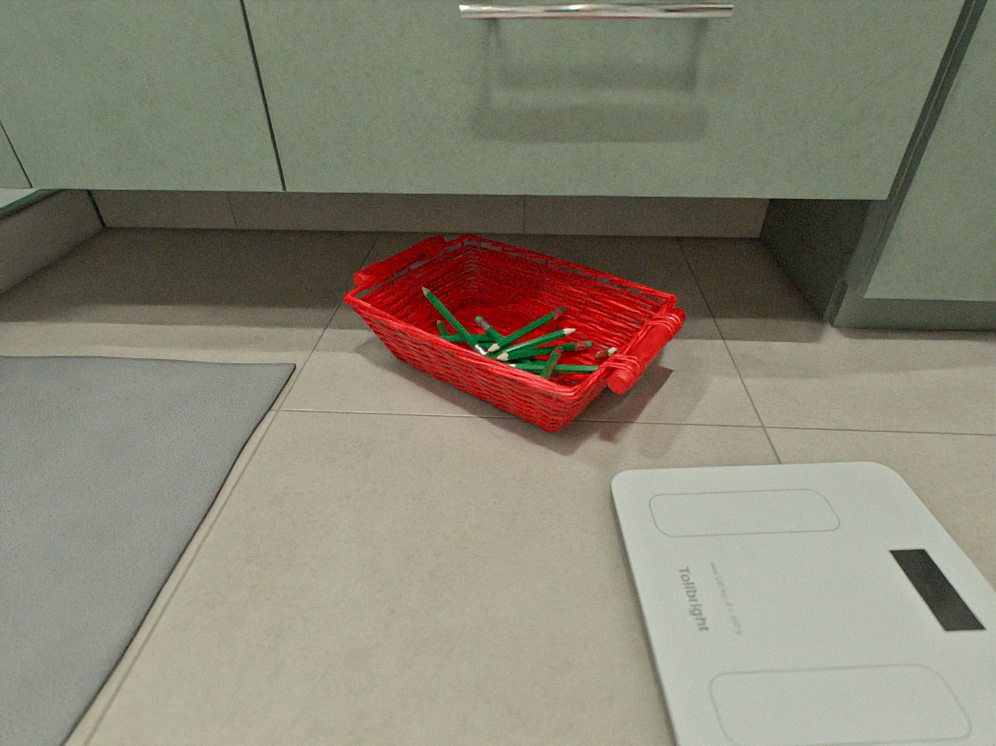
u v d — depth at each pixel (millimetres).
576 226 1163
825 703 415
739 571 503
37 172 679
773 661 440
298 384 776
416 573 539
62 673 460
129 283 1019
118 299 972
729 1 538
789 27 547
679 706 414
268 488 626
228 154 652
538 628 494
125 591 519
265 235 1187
